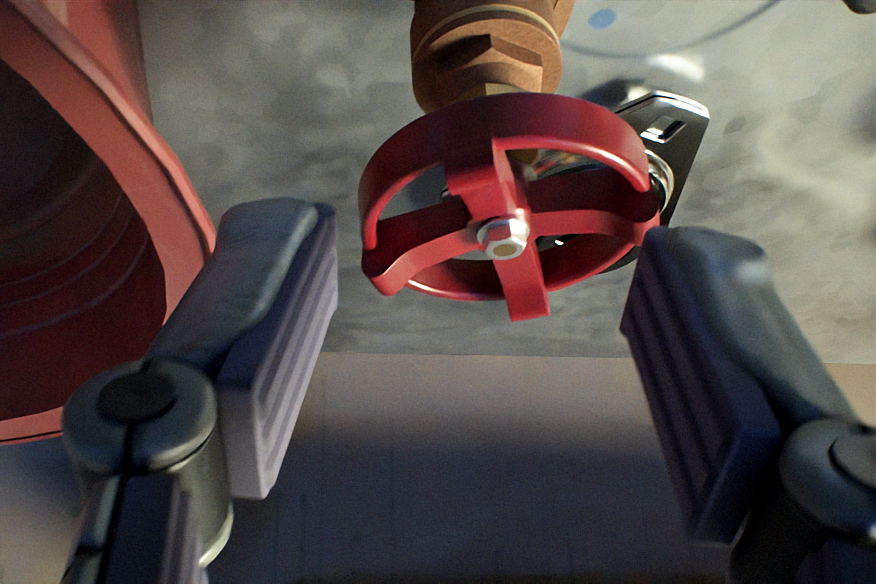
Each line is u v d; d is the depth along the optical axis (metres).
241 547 0.406
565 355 0.460
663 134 0.266
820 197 0.316
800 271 0.372
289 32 0.232
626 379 0.474
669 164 0.276
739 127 0.276
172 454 0.057
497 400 0.459
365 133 0.274
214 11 0.225
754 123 0.274
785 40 0.239
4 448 0.418
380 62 0.244
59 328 0.259
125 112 0.122
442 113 0.137
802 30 0.236
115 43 0.161
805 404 0.062
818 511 0.054
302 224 0.084
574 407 0.462
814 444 0.058
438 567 0.411
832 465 0.056
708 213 0.325
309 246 0.082
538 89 0.173
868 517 0.052
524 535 0.423
